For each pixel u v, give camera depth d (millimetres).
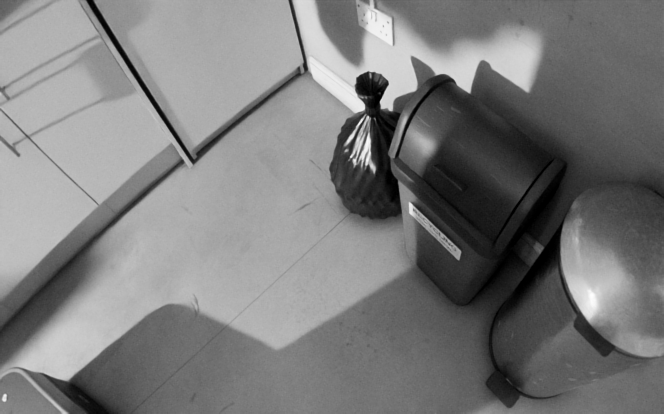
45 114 961
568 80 641
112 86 1070
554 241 611
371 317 1112
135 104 1163
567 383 708
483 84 844
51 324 1261
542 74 685
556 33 602
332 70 1442
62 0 822
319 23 1291
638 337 461
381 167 1026
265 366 1092
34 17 793
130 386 1115
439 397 981
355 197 1128
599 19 516
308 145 1439
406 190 849
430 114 726
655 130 537
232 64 1337
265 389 1061
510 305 854
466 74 871
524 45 680
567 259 542
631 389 884
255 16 1277
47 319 1273
